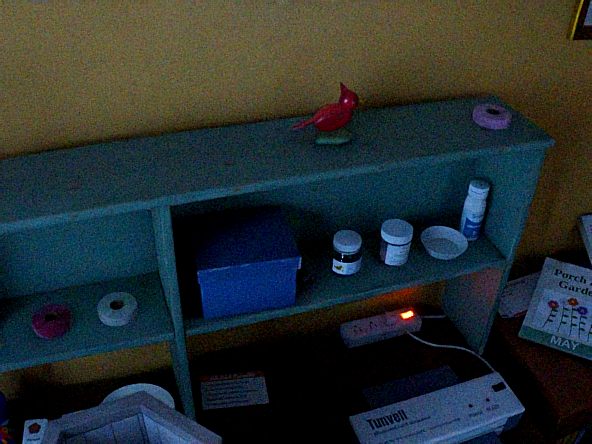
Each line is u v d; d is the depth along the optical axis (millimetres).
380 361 1255
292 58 949
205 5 854
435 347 1289
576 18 1063
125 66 867
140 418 782
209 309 952
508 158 1056
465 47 1042
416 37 999
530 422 1121
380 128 953
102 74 862
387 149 896
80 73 850
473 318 1257
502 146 921
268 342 1316
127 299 969
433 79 1060
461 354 1273
